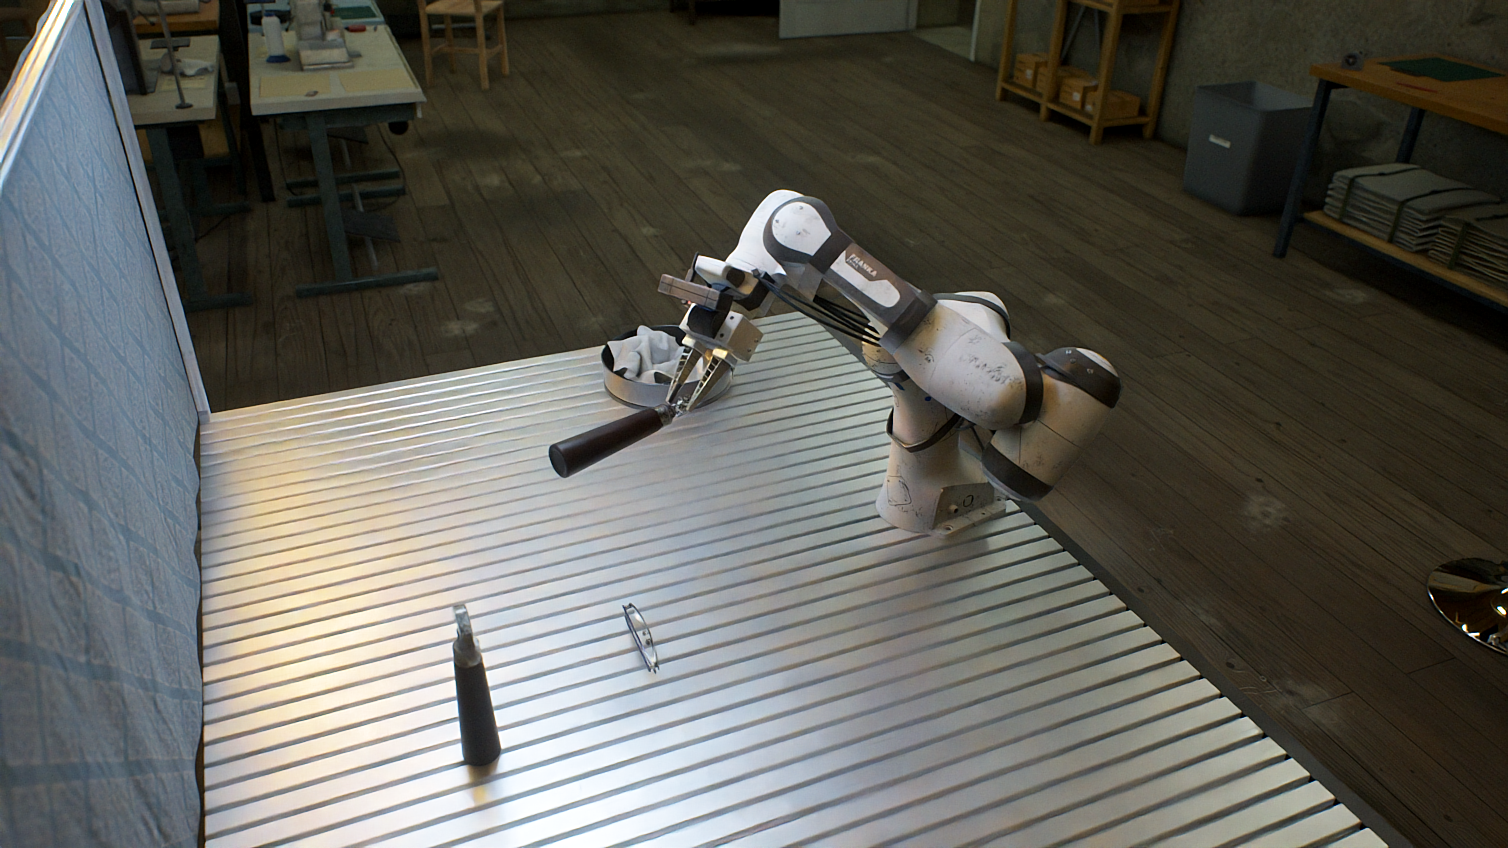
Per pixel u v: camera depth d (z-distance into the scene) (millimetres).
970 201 5342
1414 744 2414
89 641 1008
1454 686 2567
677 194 5375
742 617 1679
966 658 1617
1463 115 3866
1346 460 3396
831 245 1464
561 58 7739
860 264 1454
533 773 1417
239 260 4614
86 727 942
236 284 4407
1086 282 4530
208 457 2039
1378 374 3877
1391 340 4108
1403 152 4754
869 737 1486
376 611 1680
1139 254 4794
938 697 1541
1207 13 5765
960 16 9177
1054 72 6390
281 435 2107
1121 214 5215
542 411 2198
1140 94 6331
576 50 7953
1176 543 3024
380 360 3873
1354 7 4964
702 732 1480
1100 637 1655
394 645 1616
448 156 5834
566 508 1915
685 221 5065
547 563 1785
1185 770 1435
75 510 1060
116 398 1372
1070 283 4519
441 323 4130
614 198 5315
